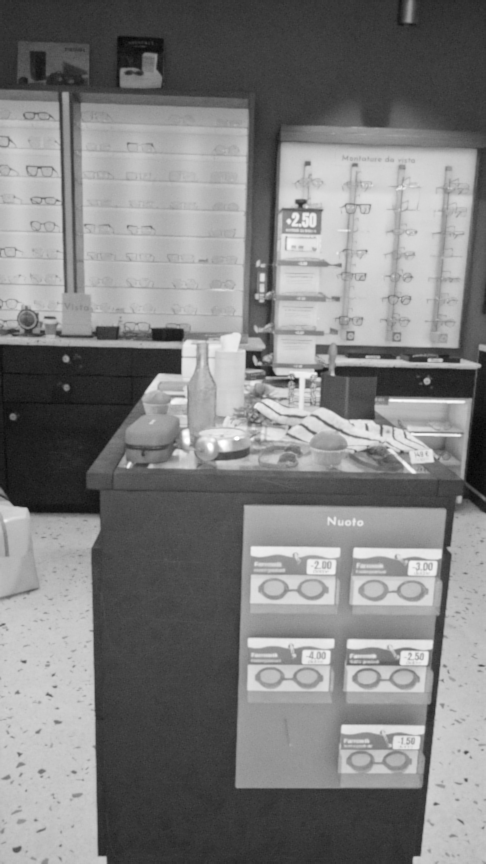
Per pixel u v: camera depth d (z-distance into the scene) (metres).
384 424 1.600
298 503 1.140
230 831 1.279
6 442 3.343
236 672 1.206
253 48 3.395
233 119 3.432
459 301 3.681
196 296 3.619
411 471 1.260
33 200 3.389
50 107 3.396
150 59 3.370
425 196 3.556
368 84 3.447
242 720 1.214
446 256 3.523
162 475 1.123
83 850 1.419
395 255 3.601
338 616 1.175
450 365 3.436
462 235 3.605
